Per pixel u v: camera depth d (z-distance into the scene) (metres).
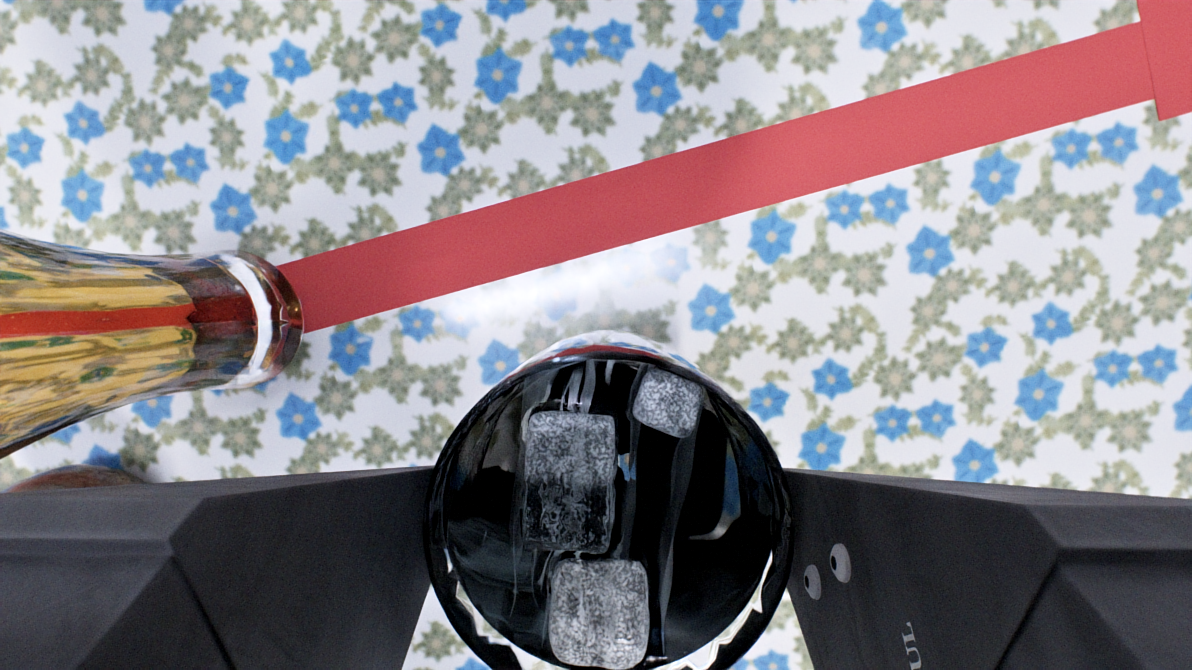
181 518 0.051
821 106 0.249
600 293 0.260
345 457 0.270
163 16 0.253
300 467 0.271
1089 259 0.252
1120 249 0.251
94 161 0.260
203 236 0.262
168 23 0.254
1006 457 0.261
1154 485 0.261
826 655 0.099
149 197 0.261
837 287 0.256
